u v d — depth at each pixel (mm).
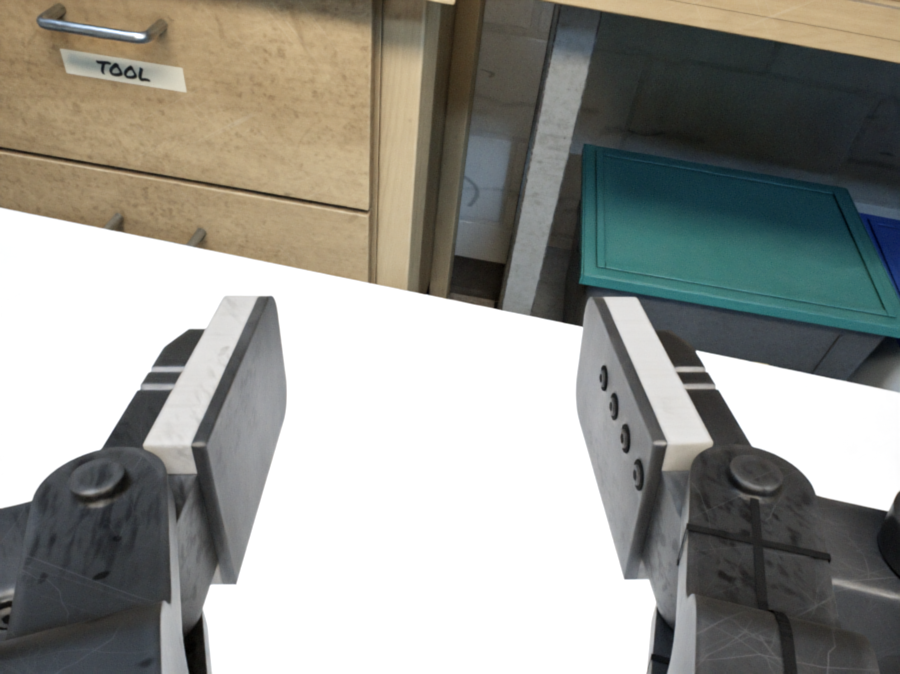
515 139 1334
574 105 697
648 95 1234
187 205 753
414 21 601
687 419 79
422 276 1318
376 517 339
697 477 70
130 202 762
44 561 59
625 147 1311
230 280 446
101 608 55
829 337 977
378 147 693
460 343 428
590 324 106
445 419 386
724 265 991
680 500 74
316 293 446
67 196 770
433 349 422
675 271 969
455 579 321
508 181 1400
